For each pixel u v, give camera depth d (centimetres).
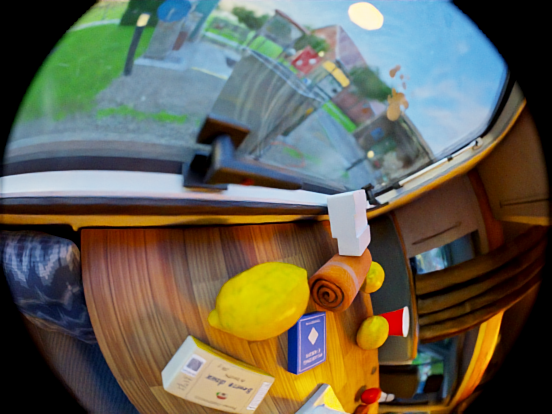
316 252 28.5
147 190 10.2
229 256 18.1
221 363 9.2
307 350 16.4
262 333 10.3
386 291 62.4
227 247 18.5
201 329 12.4
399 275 59.1
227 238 18.9
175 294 12.6
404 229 67.3
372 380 23.8
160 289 11.8
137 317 9.0
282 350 16.3
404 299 54.7
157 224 14.1
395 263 61.4
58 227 5.9
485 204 29.4
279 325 10.7
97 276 7.8
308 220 31.7
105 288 8.0
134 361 6.2
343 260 22.9
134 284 10.3
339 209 23.2
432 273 46.0
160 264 12.8
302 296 12.3
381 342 21.0
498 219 20.8
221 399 6.8
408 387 37.5
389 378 56.0
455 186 44.1
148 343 8.3
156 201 10.3
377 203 34.5
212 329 13.1
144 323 9.2
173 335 10.4
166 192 11.1
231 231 19.6
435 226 53.6
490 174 21.3
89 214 6.8
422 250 58.5
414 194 42.4
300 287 12.5
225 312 10.9
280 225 25.4
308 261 26.2
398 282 58.8
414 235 62.7
